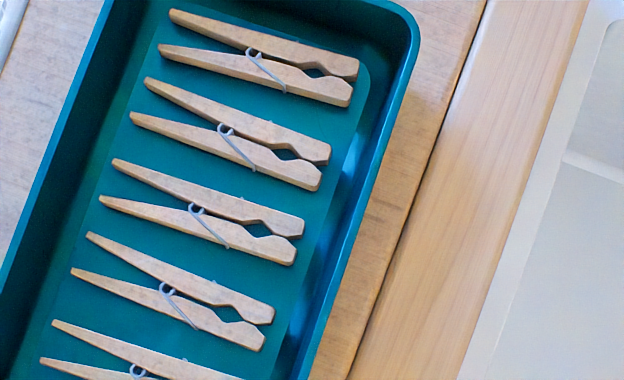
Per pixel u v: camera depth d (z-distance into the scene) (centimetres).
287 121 45.1
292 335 43.5
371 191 41.2
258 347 42.3
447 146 45.0
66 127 41.8
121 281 42.7
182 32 45.7
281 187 44.6
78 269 42.8
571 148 70.2
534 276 69.7
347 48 45.5
